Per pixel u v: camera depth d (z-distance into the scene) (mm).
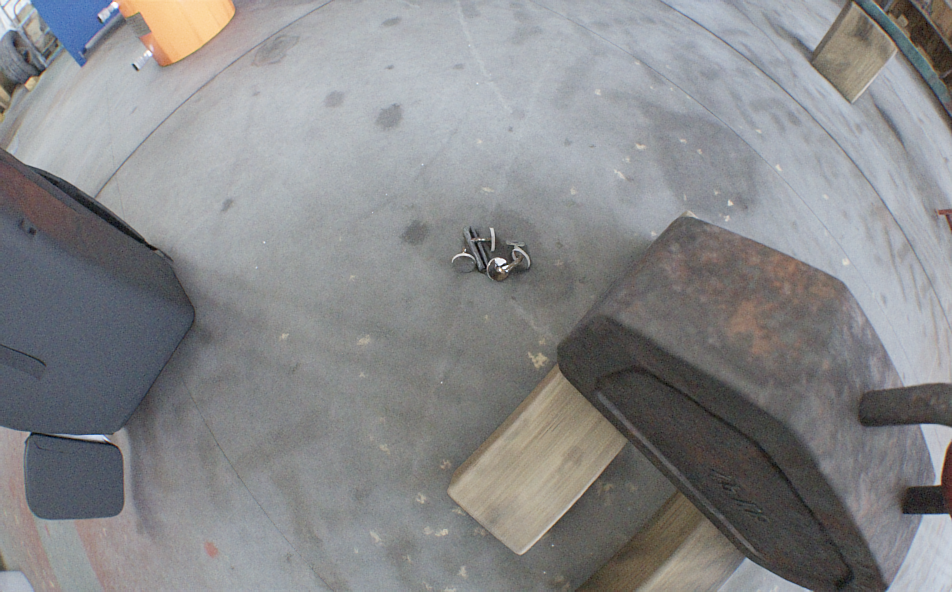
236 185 531
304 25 677
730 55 647
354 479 399
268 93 599
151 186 546
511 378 435
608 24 654
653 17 678
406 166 528
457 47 618
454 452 409
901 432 94
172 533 358
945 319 424
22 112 942
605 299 208
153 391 426
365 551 370
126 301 300
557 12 664
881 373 106
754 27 718
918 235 504
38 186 190
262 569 354
